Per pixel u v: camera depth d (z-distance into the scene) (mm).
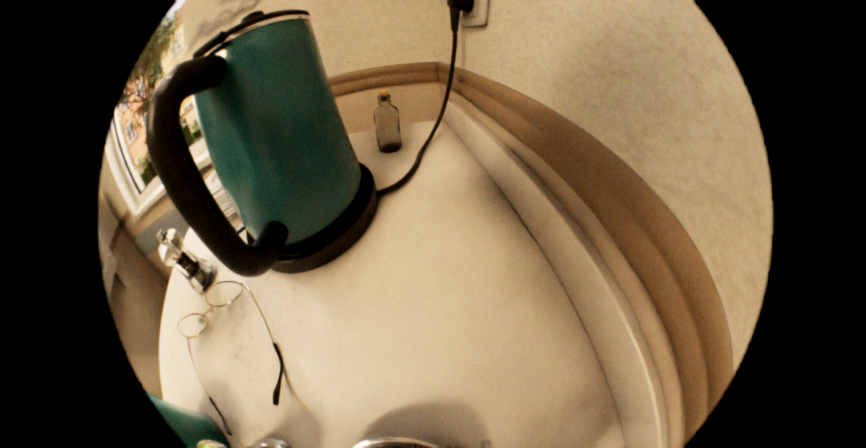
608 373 98
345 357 128
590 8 63
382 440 67
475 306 160
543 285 170
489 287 172
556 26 103
